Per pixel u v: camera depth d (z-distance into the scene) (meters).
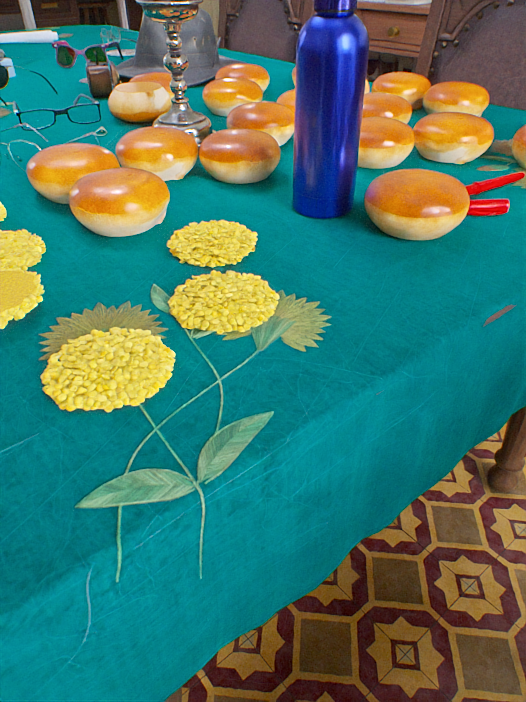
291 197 0.678
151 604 0.315
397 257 0.546
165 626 0.337
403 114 0.858
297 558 0.420
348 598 1.037
